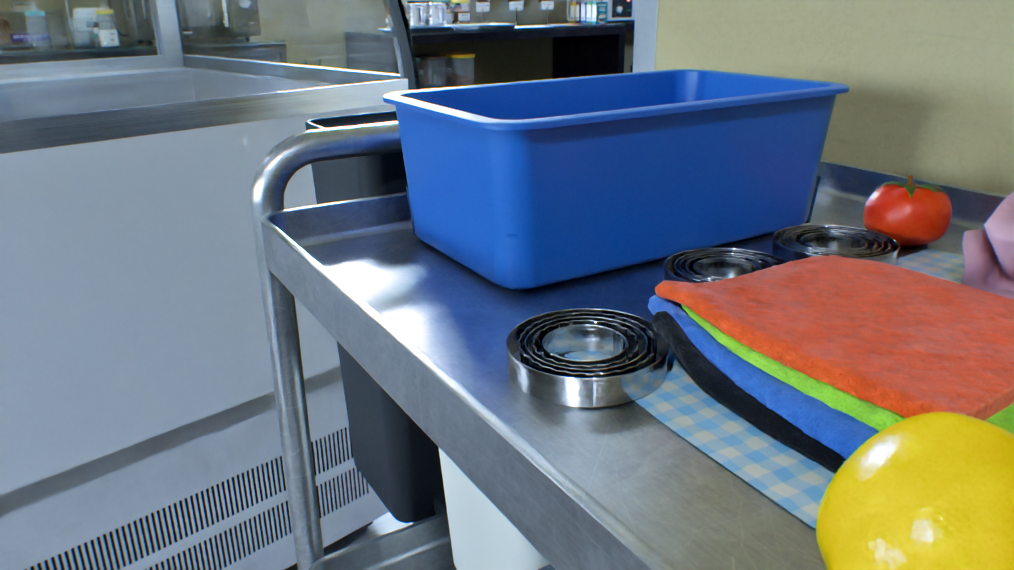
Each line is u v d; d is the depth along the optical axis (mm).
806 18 774
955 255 543
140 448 1185
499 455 287
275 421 1345
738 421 339
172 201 1090
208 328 1173
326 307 451
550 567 500
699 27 898
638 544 224
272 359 625
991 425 221
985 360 319
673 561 258
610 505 286
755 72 841
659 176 510
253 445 1326
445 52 3985
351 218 607
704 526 274
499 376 384
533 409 353
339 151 595
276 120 1171
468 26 3489
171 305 1125
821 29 762
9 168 942
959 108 663
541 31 3575
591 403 352
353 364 800
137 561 1226
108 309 1063
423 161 543
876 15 711
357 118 799
